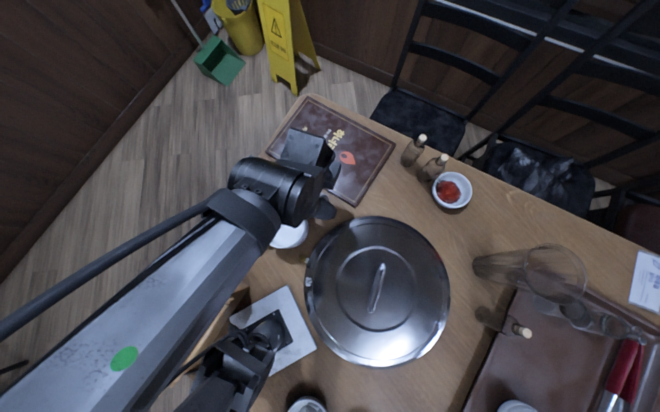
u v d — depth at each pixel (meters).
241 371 0.273
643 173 1.052
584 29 0.763
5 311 1.201
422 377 0.403
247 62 1.482
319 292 0.432
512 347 0.403
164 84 1.464
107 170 1.358
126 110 1.348
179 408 0.196
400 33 1.064
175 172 1.331
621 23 0.479
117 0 1.090
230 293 0.131
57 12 0.952
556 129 1.082
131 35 1.201
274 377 0.415
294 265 0.458
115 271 1.218
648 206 0.707
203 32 1.518
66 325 1.169
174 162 1.346
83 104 1.169
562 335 0.403
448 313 0.419
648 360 0.386
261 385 0.278
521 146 0.772
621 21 0.478
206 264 0.115
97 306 1.182
